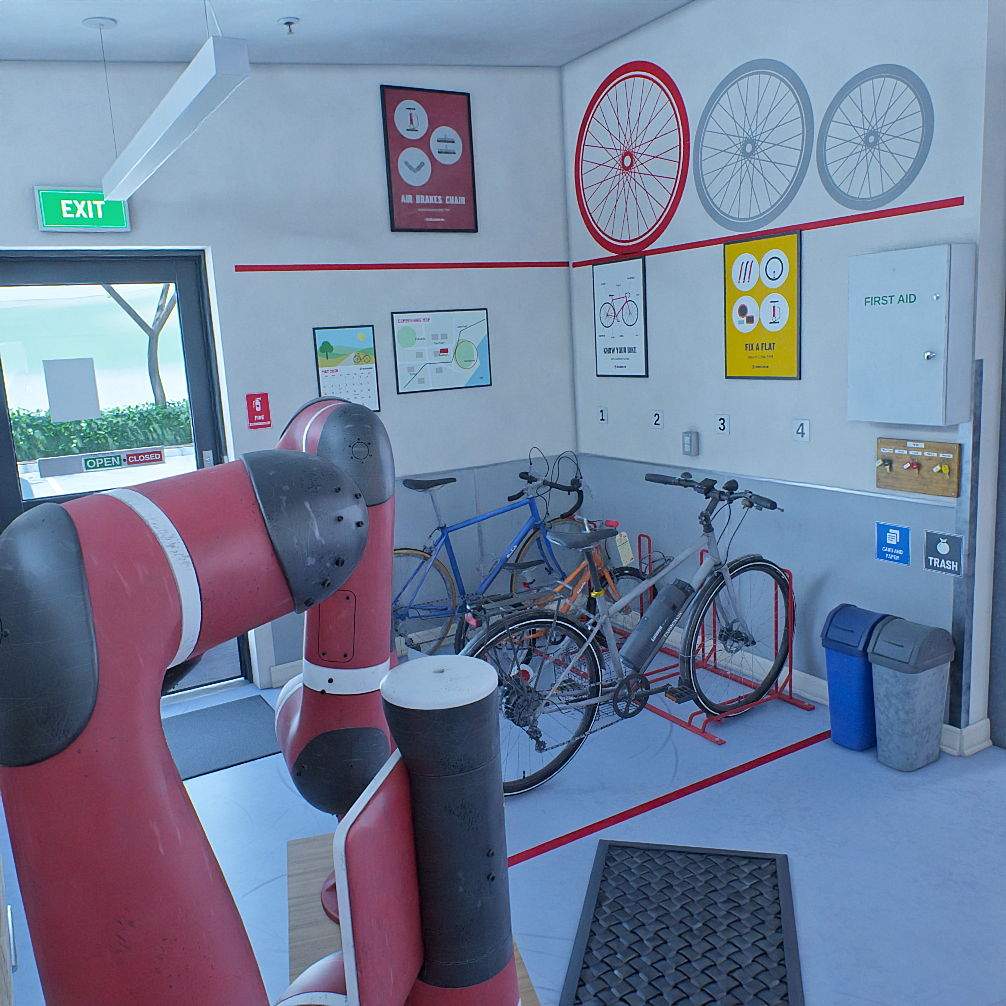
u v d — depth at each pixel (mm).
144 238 3982
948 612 3400
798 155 3691
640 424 4803
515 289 4984
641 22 4289
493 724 616
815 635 3973
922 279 3128
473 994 629
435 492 4886
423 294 4704
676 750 3615
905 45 3229
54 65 3723
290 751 1127
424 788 602
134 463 4272
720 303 4181
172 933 444
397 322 4640
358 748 1087
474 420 4956
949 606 3393
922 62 3184
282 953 2540
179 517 477
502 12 3857
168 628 456
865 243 3483
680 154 4265
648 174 4473
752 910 2587
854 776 3330
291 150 4262
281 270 4308
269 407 4360
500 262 4913
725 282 4120
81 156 3815
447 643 5019
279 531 514
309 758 1093
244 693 4481
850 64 3429
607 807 3214
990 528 3358
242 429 4309
